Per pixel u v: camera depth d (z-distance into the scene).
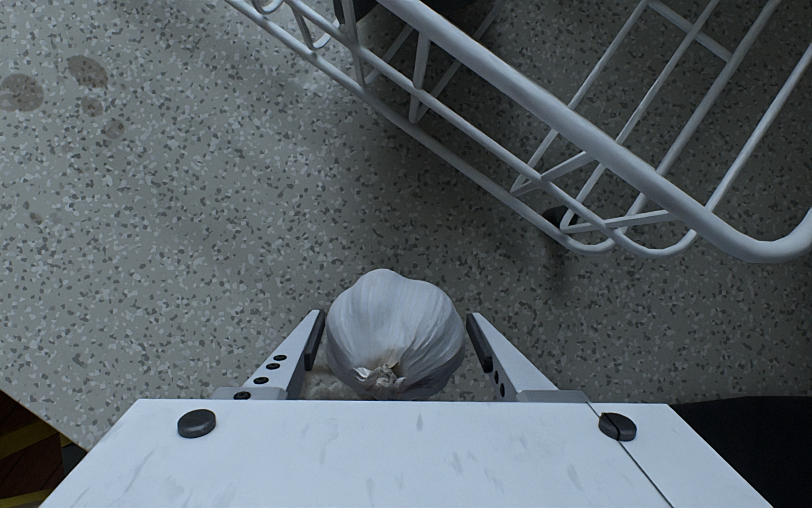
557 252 0.249
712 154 0.257
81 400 0.230
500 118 0.252
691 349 0.249
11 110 0.238
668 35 0.261
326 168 0.245
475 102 0.252
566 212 0.228
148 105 0.242
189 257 0.238
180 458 0.070
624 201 0.253
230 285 0.238
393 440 0.075
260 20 0.223
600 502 0.064
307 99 0.247
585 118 0.255
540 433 0.078
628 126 0.231
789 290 0.254
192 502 0.062
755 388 0.250
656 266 0.251
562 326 0.246
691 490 0.067
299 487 0.065
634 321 0.248
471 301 0.244
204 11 0.247
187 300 0.236
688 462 0.072
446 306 0.152
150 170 0.240
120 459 0.069
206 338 0.235
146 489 0.064
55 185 0.236
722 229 0.124
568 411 0.085
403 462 0.070
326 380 0.237
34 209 0.235
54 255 0.234
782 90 0.182
